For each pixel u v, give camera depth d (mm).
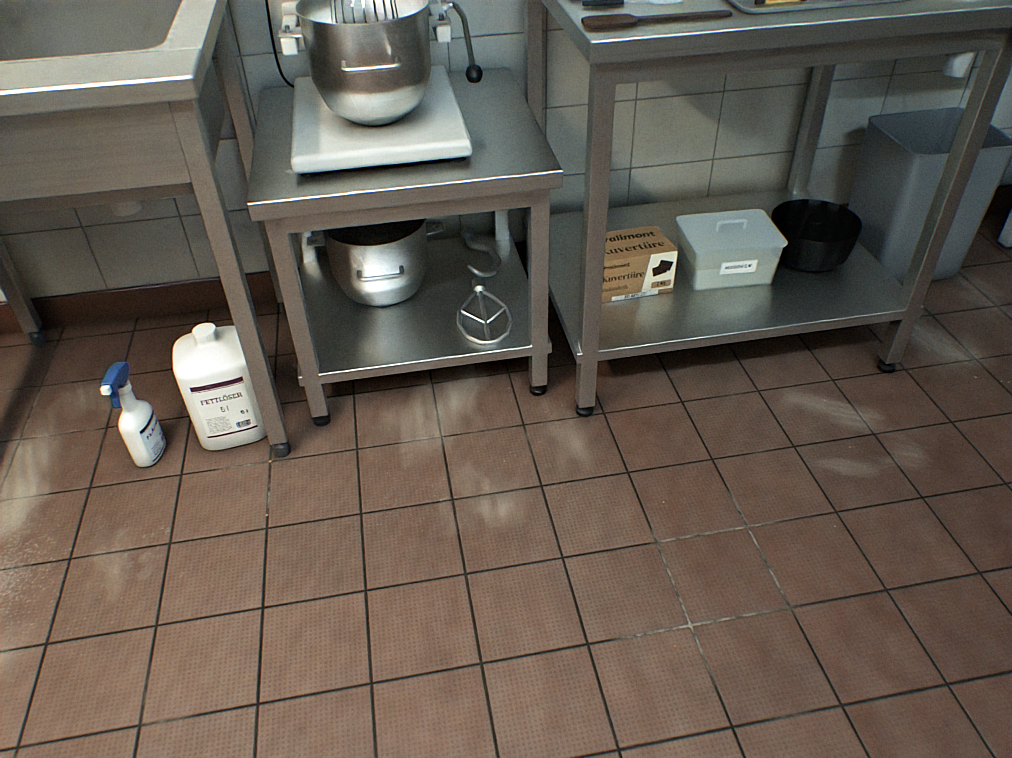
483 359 1924
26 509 1781
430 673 1463
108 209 2113
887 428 1914
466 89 1952
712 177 2385
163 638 1528
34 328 2198
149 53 1360
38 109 1267
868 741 1350
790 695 1414
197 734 1385
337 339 1962
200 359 1772
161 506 1778
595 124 1487
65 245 2154
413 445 1906
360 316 2033
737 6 1466
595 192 1578
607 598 1573
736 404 1989
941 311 2263
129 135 1362
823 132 2358
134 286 2277
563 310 1965
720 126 2285
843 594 1568
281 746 1366
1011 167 2563
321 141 1623
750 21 1418
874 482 1786
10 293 2120
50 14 1686
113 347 2221
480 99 1902
